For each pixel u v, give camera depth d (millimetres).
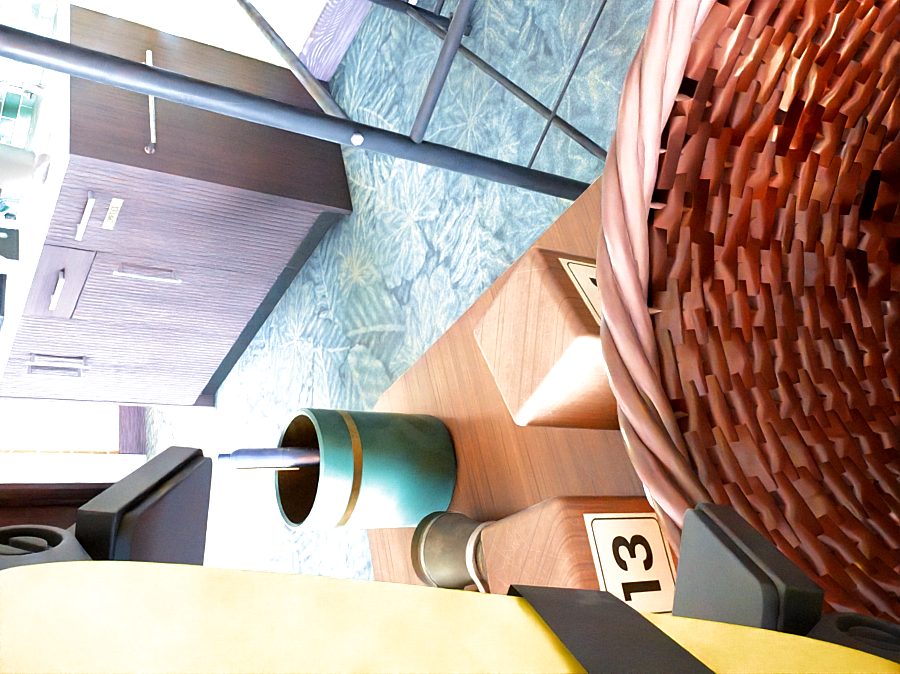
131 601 73
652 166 238
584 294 366
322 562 2715
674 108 244
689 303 243
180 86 859
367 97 2801
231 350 3535
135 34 2706
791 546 208
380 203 2639
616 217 236
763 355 241
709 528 137
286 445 540
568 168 1876
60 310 2947
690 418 230
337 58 3009
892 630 108
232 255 2876
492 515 498
